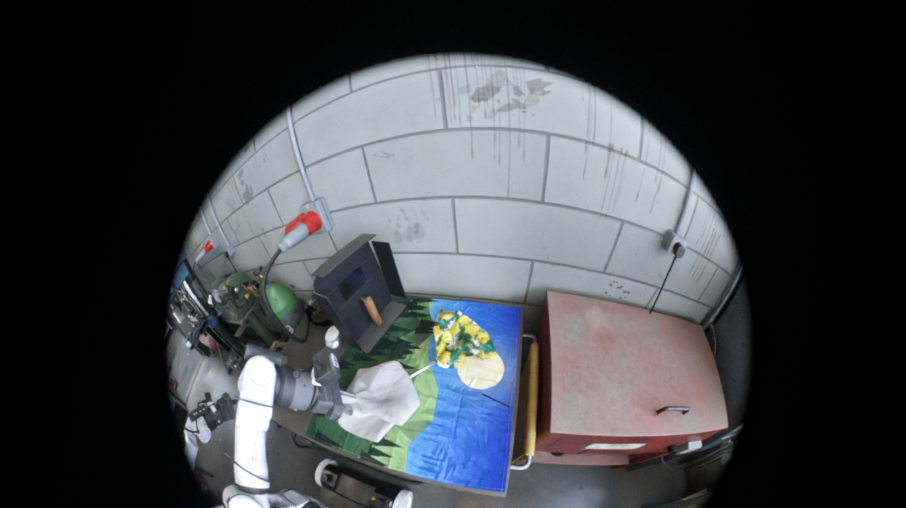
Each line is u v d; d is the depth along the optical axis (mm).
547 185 455
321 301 497
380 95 283
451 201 554
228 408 520
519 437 654
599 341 572
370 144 417
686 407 380
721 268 371
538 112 294
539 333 787
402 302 805
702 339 535
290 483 1116
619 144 286
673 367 493
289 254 806
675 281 529
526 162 418
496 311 747
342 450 506
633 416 436
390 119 354
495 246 654
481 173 470
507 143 386
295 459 1228
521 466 496
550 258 641
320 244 746
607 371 516
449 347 646
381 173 497
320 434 531
